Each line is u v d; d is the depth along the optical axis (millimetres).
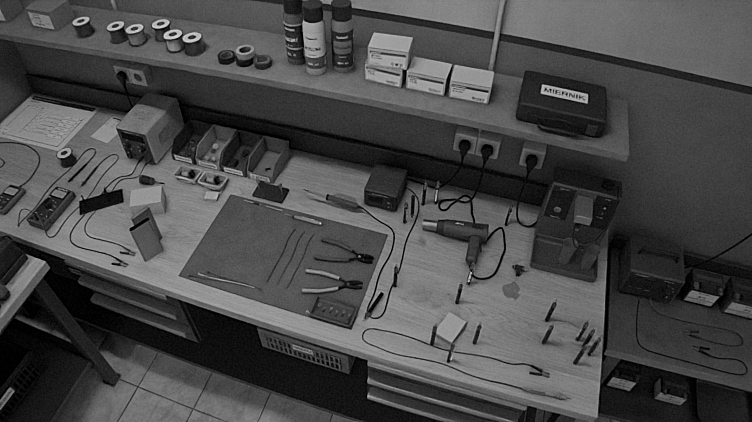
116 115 2314
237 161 2081
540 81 1510
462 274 1754
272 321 1641
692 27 1352
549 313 1596
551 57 1560
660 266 1744
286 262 1785
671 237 1884
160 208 1912
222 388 2423
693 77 1447
